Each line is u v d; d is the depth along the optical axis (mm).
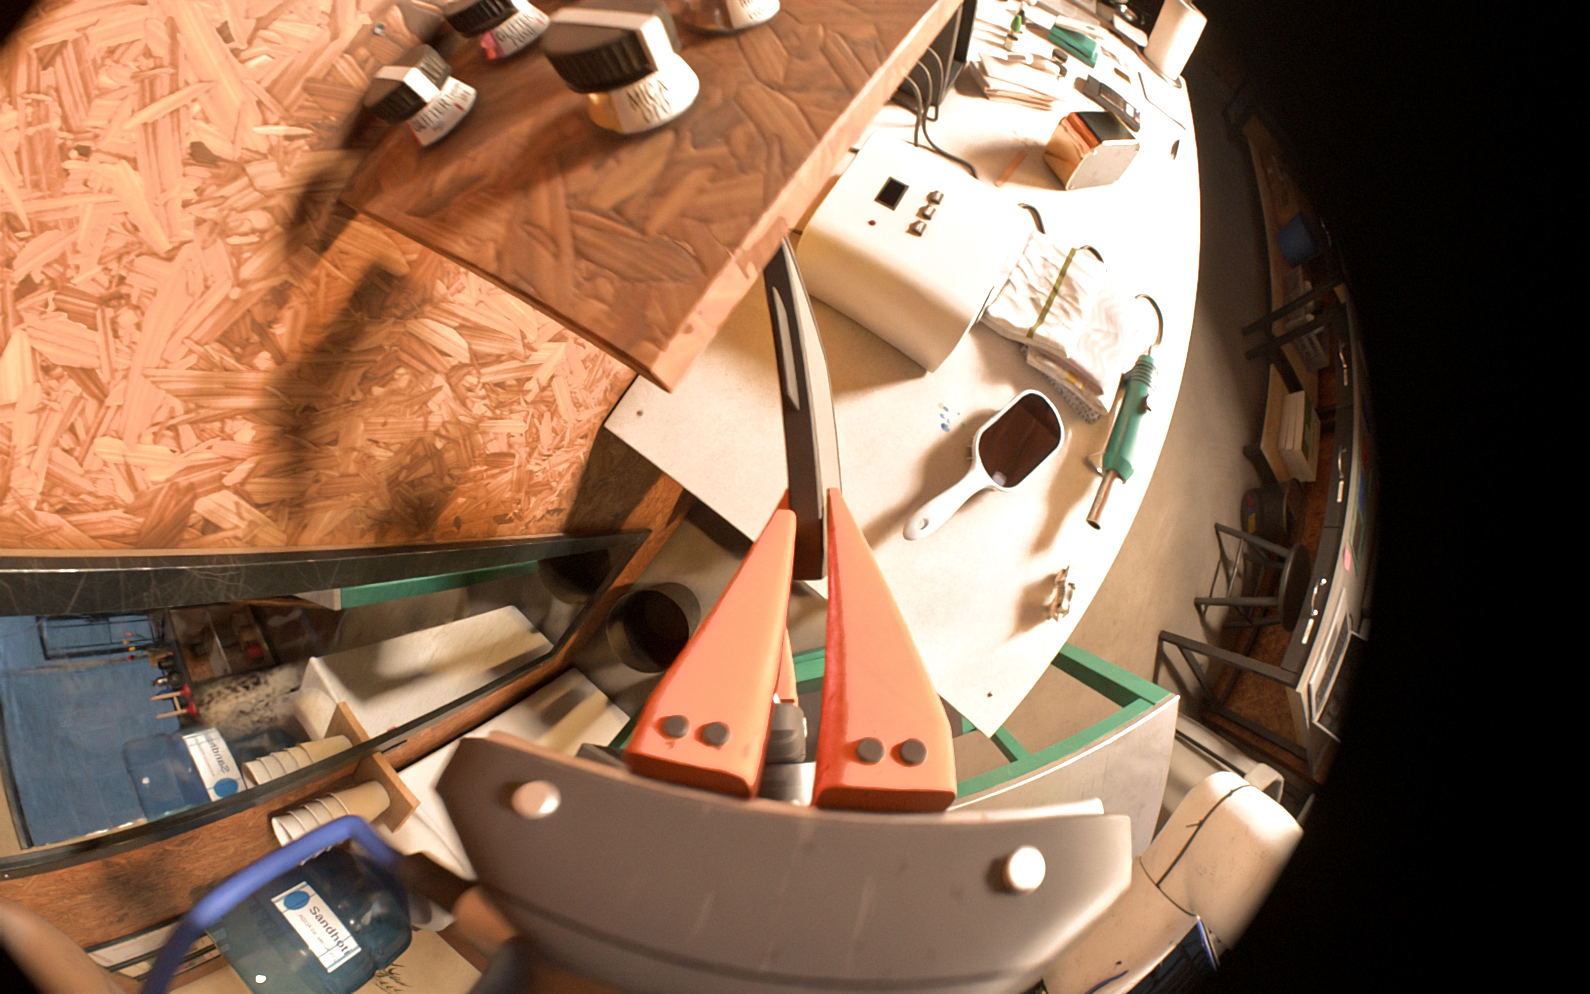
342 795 496
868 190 330
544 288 101
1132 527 796
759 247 89
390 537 355
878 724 53
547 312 106
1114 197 257
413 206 126
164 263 105
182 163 85
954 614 371
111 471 125
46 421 82
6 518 69
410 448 313
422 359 270
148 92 50
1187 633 624
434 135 120
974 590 364
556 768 56
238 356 164
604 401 507
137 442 134
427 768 777
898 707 55
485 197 112
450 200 119
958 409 379
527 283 103
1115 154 197
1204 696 517
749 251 86
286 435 216
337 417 241
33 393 70
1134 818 196
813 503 121
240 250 133
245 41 67
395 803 555
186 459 165
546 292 101
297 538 267
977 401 371
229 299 143
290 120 110
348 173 151
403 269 214
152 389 130
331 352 211
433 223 120
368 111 134
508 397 369
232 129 92
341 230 169
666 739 61
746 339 472
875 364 417
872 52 69
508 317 307
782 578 95
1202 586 605
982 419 368
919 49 73
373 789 546
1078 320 280
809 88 77
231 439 185
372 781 565
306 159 129
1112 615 811
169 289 114
